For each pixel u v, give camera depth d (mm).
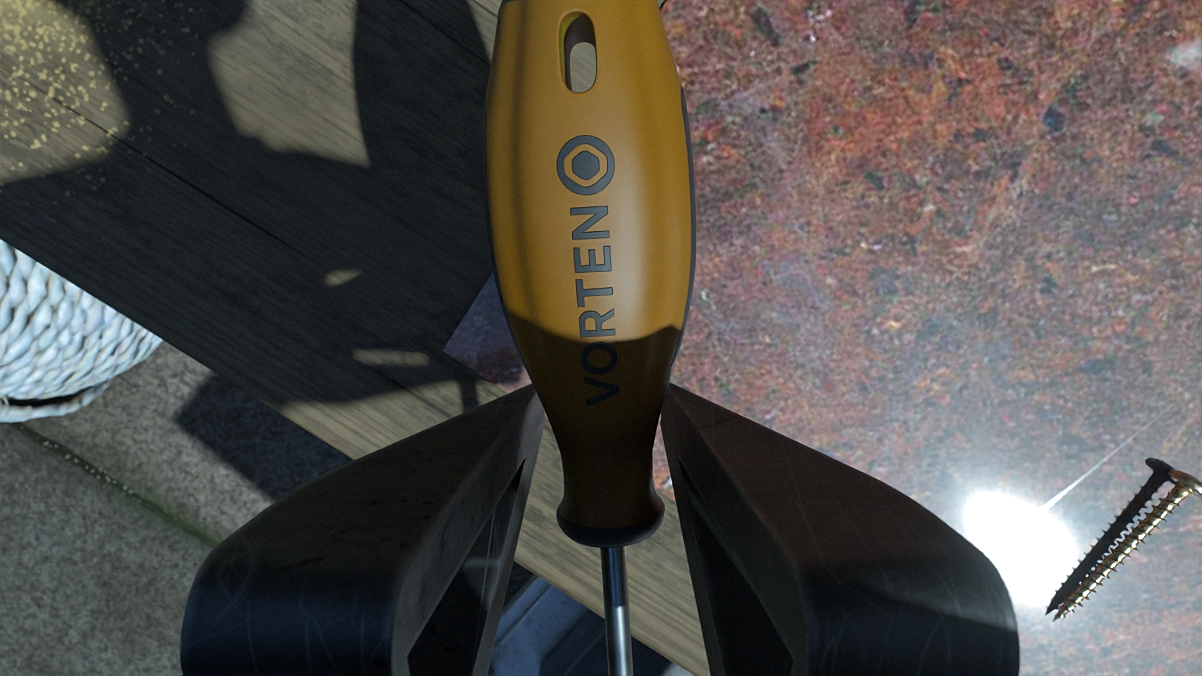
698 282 205
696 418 120
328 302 207
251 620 69
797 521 82
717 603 110
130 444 1094
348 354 209
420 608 77
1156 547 213
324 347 209
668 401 138
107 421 1090
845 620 69
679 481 130
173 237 205
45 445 1097
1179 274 204
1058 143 200
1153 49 197
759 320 206
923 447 210
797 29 197
